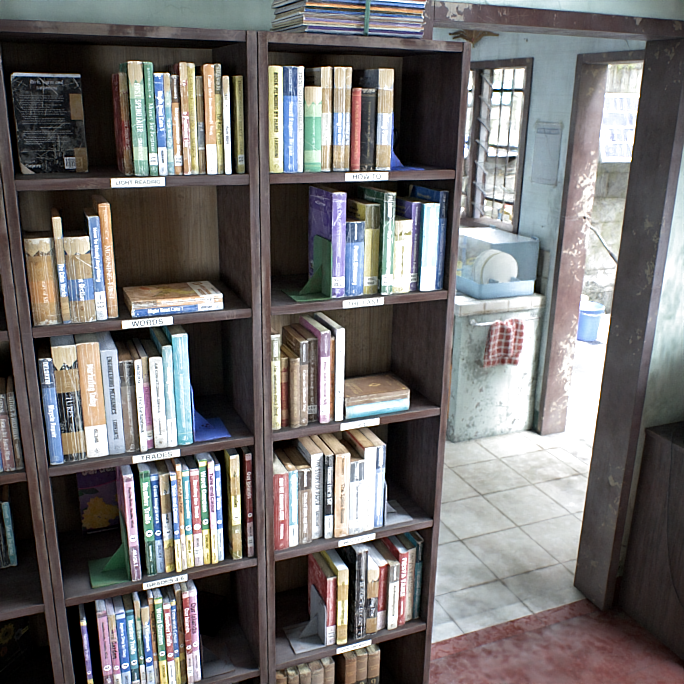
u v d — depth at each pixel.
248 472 1.713
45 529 1.551
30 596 1.625
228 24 1.670
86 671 1.713
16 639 1.833
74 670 1.865
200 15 1.642
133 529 1.644
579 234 3.921
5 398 1.456
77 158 1.466
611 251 6.562
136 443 1.594
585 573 2.849
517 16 1.926
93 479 1.814
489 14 1.894
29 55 1.533
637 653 2.566
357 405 1.779
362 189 1.745
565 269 3.954
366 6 1.504
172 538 1.699
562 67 3.764
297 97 1.500
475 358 4.024
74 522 1.875
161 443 1.610
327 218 1.649
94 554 1.780
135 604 1.704
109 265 1.466
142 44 1.538
